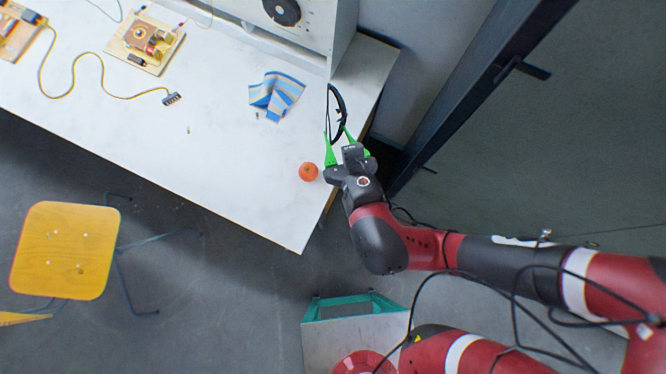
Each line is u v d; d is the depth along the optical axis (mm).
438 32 1136
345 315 1925
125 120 1183
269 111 1171
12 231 2003
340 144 1171
